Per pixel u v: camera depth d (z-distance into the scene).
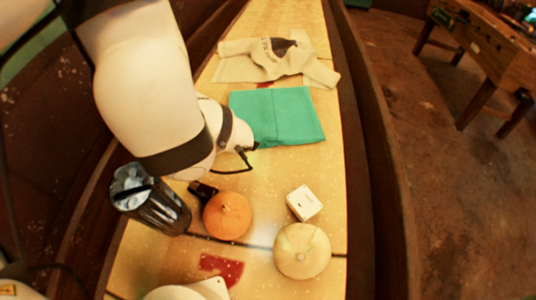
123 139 0.139
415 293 0.210
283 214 0.341
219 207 0.295
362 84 0.553
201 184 0.342
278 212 0.344
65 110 0.301
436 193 1.103
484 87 1.062
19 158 0.207
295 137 0.426
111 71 0.106
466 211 1.000
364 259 0.346
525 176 1.070
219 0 0.960
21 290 0.057
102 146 0.416
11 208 0.070
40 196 0.250
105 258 0.343
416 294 0.209
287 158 0.408
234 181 0.381
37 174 0.245
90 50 0.113
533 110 1.629
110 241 0.365
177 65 0.135
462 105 1.610
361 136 0.522
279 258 0.261
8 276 0.060
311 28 0.774
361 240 0.368
